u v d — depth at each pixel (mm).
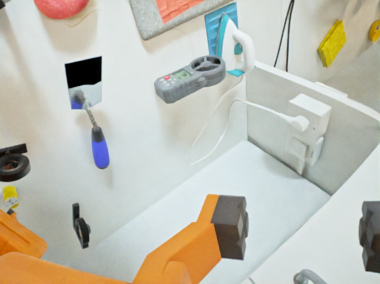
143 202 760
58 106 475
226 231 88
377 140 502
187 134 720
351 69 1070
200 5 524
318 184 738
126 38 484
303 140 649
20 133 458
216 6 549
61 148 521
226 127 804
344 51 1023
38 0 351
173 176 781
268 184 764
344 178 639
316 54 902
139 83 549
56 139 505
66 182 569
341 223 342
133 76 532
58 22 404
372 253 73
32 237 379
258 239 659
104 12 438
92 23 436
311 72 944
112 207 694
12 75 403
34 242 371
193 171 828
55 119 484
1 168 404
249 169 814
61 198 583
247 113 835
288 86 634
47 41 409
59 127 496
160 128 649
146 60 531
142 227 746
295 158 761
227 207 93
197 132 741
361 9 942
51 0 358
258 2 625
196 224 89
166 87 530
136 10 457
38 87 437
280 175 778
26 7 364
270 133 794
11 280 72
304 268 314
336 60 1017
